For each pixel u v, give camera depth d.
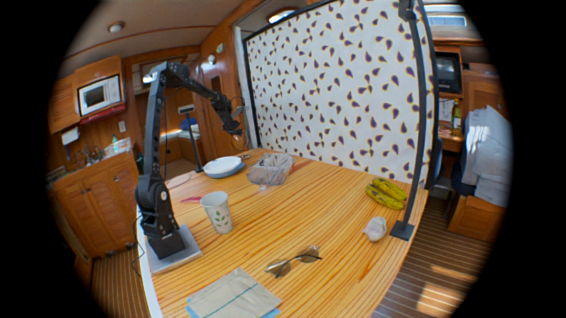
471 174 0.723
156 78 0.411
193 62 2.538
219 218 0.457
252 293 0.287
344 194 0.600
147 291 0.262
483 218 0.666
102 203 1.016
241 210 0.594
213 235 0.479
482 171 0.631
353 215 0.487
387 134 0.597
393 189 0.456
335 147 0.810
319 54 0.703
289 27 0.759
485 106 0.809
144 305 0.694
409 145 0.537
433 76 0.377
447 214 1.081
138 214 0.589
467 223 0.798
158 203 0.361
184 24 1.201
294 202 0.604
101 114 1.079
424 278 0.699
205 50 1.813
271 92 1.025
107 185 1.049
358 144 0.712
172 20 1.041
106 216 1.044
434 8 0.751
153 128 0.396
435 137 0.437
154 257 0.357
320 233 0.445
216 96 0.831
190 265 0.364
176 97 4.323
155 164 0.397
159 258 0.350
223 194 0.503
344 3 0.508
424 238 1.015
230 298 0.273
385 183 0.488
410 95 0.479
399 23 0.397
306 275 0.325
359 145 0.709
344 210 0.518
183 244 0.407
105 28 0.625
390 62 0.491
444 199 1.326
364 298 0.238
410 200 0.333
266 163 0.751
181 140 3.826
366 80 0.592
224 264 0.373
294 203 0.598
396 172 0.605
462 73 0.915
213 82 1.838
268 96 1.056
